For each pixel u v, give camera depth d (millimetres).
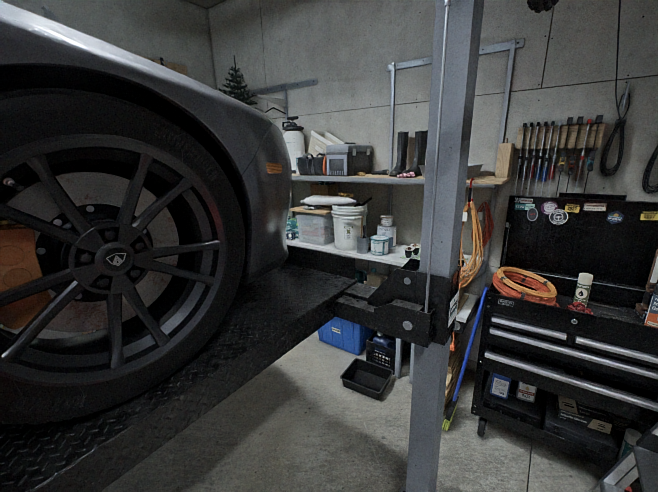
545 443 1814
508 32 1972
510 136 2102
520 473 1817
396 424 2160
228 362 905
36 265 632
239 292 1366
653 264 1670
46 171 575
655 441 1357
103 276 709
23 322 629
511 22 1952
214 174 845
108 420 713
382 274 2858
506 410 1967
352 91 2673
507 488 1738
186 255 969
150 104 816
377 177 2279
